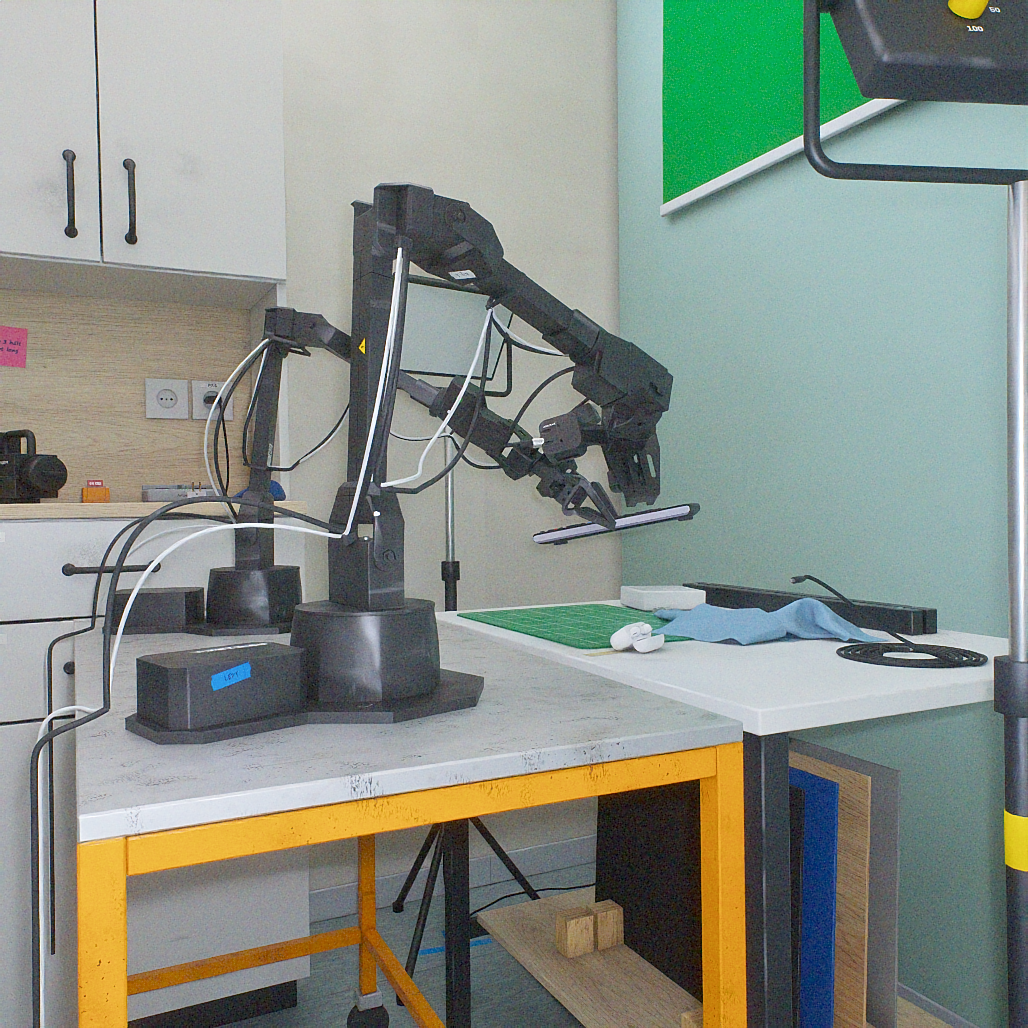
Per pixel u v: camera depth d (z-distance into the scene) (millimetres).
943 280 1576
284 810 572
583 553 2415
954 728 1572
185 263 1688
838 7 667
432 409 1321
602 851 1617
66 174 1602
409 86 2193
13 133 1566
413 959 1792
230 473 1997
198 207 1698
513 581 2325
